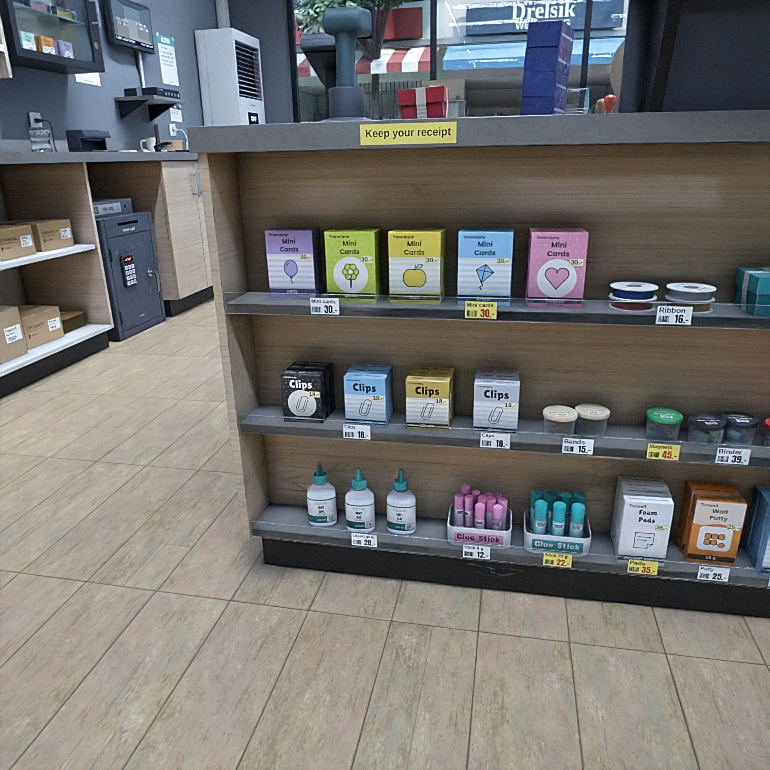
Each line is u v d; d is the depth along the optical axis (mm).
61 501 1629
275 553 1343
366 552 1295
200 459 1846
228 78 4472
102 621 1197
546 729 953
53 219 2717
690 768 884
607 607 1209
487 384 1098
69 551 1417
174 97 3768
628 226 1038
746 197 988
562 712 981
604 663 1075
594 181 1024
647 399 1134
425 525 1284
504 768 893
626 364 1119
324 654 1109
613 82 2847
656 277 1057
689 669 1057
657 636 1132
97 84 3424
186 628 1177
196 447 1924
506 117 905
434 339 1174
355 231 1061
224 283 1108
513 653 1102
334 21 1008
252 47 4734
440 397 1125
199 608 1229
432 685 1038
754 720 956
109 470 1790
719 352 1080
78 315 2875
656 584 1188
